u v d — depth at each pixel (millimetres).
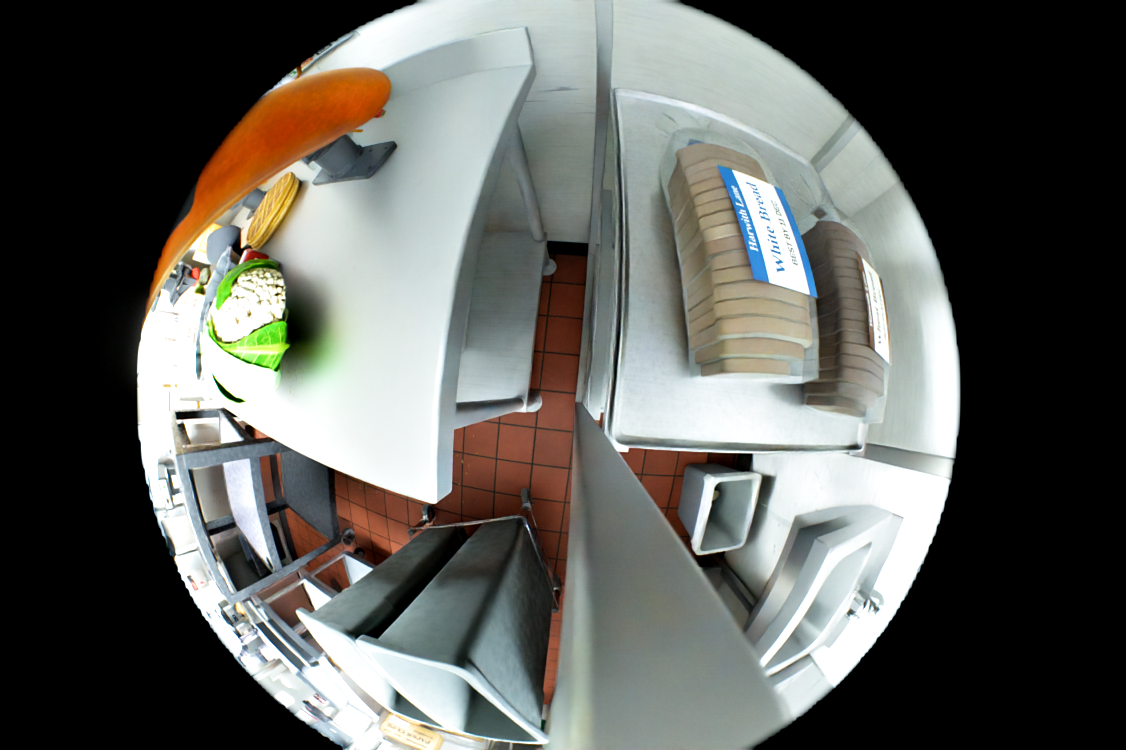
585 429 237
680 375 250
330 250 232
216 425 904
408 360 217
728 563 869
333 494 1038
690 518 884
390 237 221
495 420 1129
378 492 1188
